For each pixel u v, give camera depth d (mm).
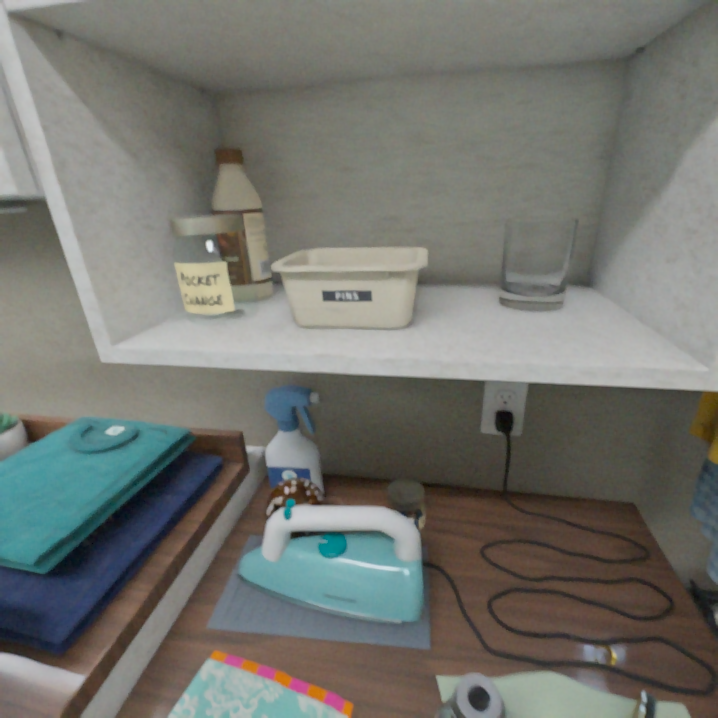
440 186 553
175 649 510
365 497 749
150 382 805
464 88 503
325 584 528
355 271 386
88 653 429
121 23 320
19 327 809
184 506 609
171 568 532
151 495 600
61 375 841
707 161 316
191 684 466
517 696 449
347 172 568
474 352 351
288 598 556
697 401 621
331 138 554
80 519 465
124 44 364
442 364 341
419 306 493
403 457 766
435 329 411
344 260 492
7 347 837
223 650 506
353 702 450
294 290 405
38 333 806
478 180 542
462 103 510
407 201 569
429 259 596
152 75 439
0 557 438
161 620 519
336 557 534
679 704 436
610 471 697
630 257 440
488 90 500
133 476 537
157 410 832
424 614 537
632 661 478
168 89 465
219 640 518
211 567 620
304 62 434
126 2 286
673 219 360
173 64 424
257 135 570
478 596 561
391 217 582
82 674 410
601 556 613
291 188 591
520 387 659
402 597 507
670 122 371
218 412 804
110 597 480
